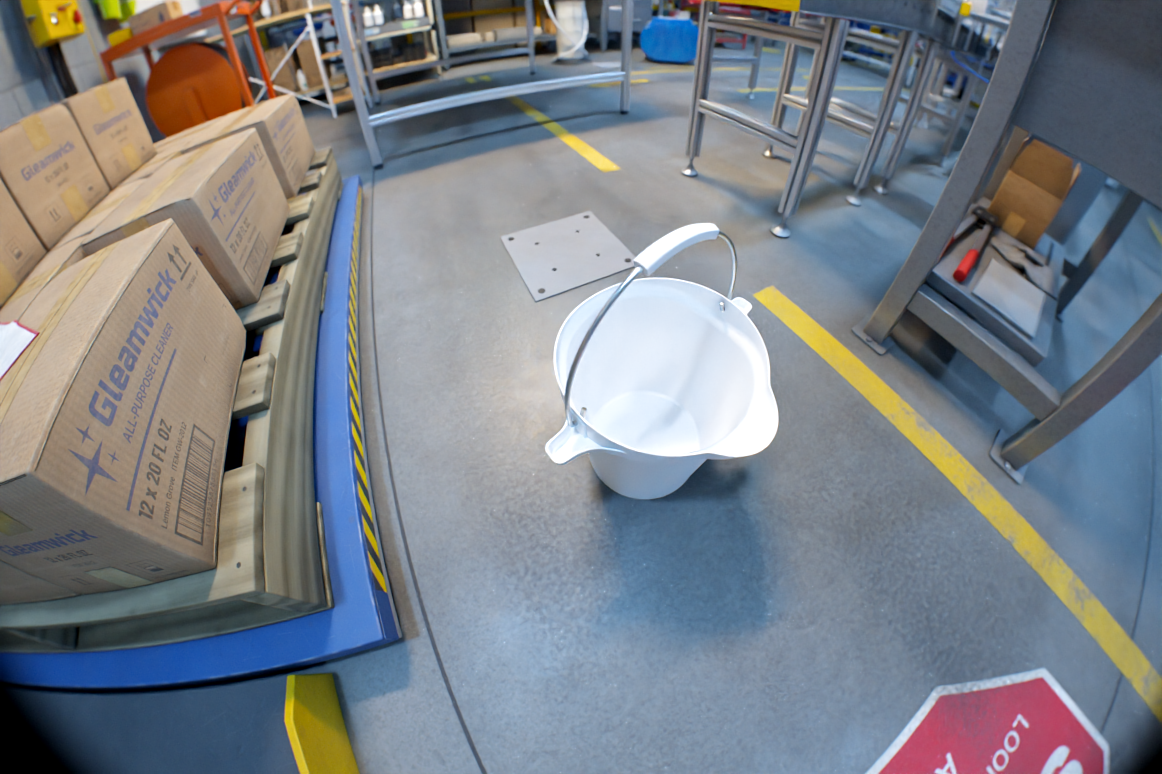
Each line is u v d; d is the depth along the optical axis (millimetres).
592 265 894
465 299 805
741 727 250
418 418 576
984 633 259
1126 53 197
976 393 575
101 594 122
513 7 3625
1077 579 252
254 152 547
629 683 301
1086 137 287
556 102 2059
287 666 222
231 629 219
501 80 2632
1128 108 219
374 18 2279
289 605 235
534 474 515
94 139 347
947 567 349
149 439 183
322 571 304
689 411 568
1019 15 291
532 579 398
